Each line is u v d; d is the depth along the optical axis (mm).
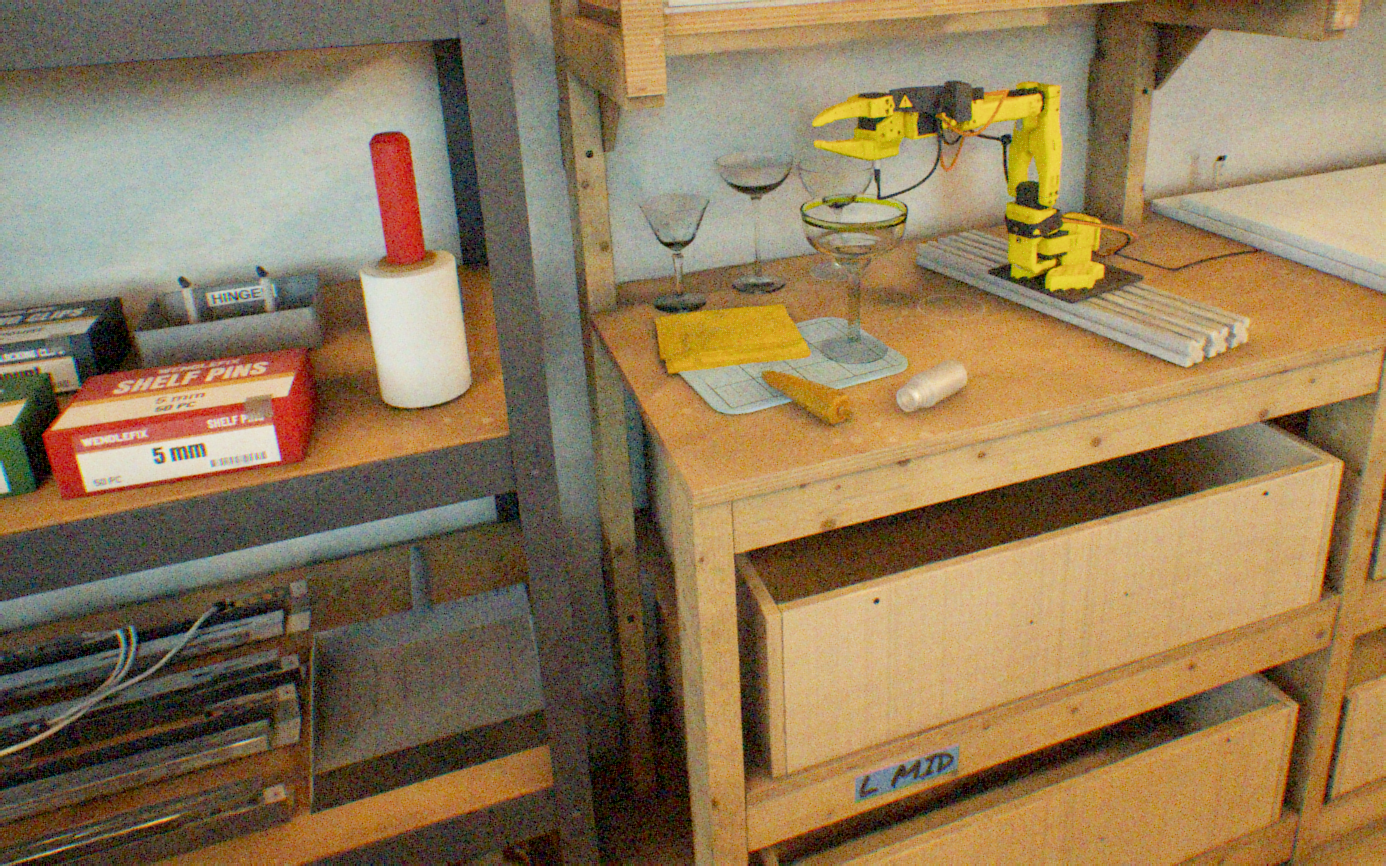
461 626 1204
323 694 1113
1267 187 1595
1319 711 1325
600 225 1262
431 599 1197
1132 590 1128
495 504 1423
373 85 1224
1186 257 1405
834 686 1018
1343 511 1244
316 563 1378
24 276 1154
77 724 1051
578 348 1419
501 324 826
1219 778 1296
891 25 1441
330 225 1254
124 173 1159
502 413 895
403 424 883
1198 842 1323
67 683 1131
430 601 1190
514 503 1431
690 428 985
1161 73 1484
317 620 1239
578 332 1412
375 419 894
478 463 858
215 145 1183
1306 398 1134
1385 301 1225
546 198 1340
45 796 966
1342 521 1247
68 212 1151
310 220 1244
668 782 1477
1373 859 1422
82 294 1180
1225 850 1344
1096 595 1111
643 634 1470
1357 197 1523
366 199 1260
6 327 981
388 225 876
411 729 1058
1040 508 1440
